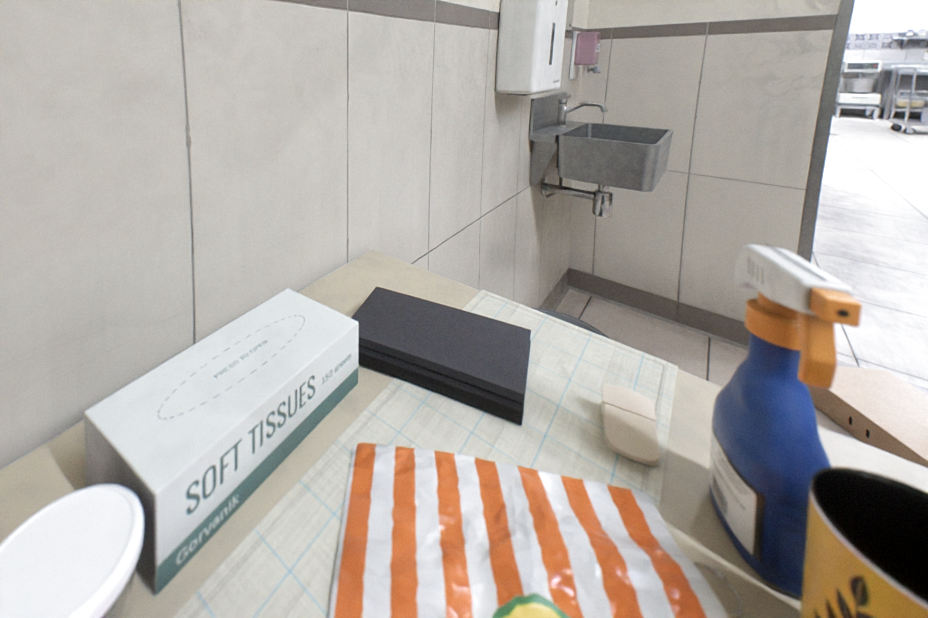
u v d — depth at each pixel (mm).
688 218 1850
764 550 338
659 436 451
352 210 799
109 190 471
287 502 377
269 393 392
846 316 285
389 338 547
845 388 1497
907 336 1939
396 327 568
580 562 328
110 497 314
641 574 322
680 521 378
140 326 514
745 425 348
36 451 433
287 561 338
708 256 1828
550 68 1290
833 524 260
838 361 1757
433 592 314
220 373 417
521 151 1503
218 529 360
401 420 453
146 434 357
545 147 1546
